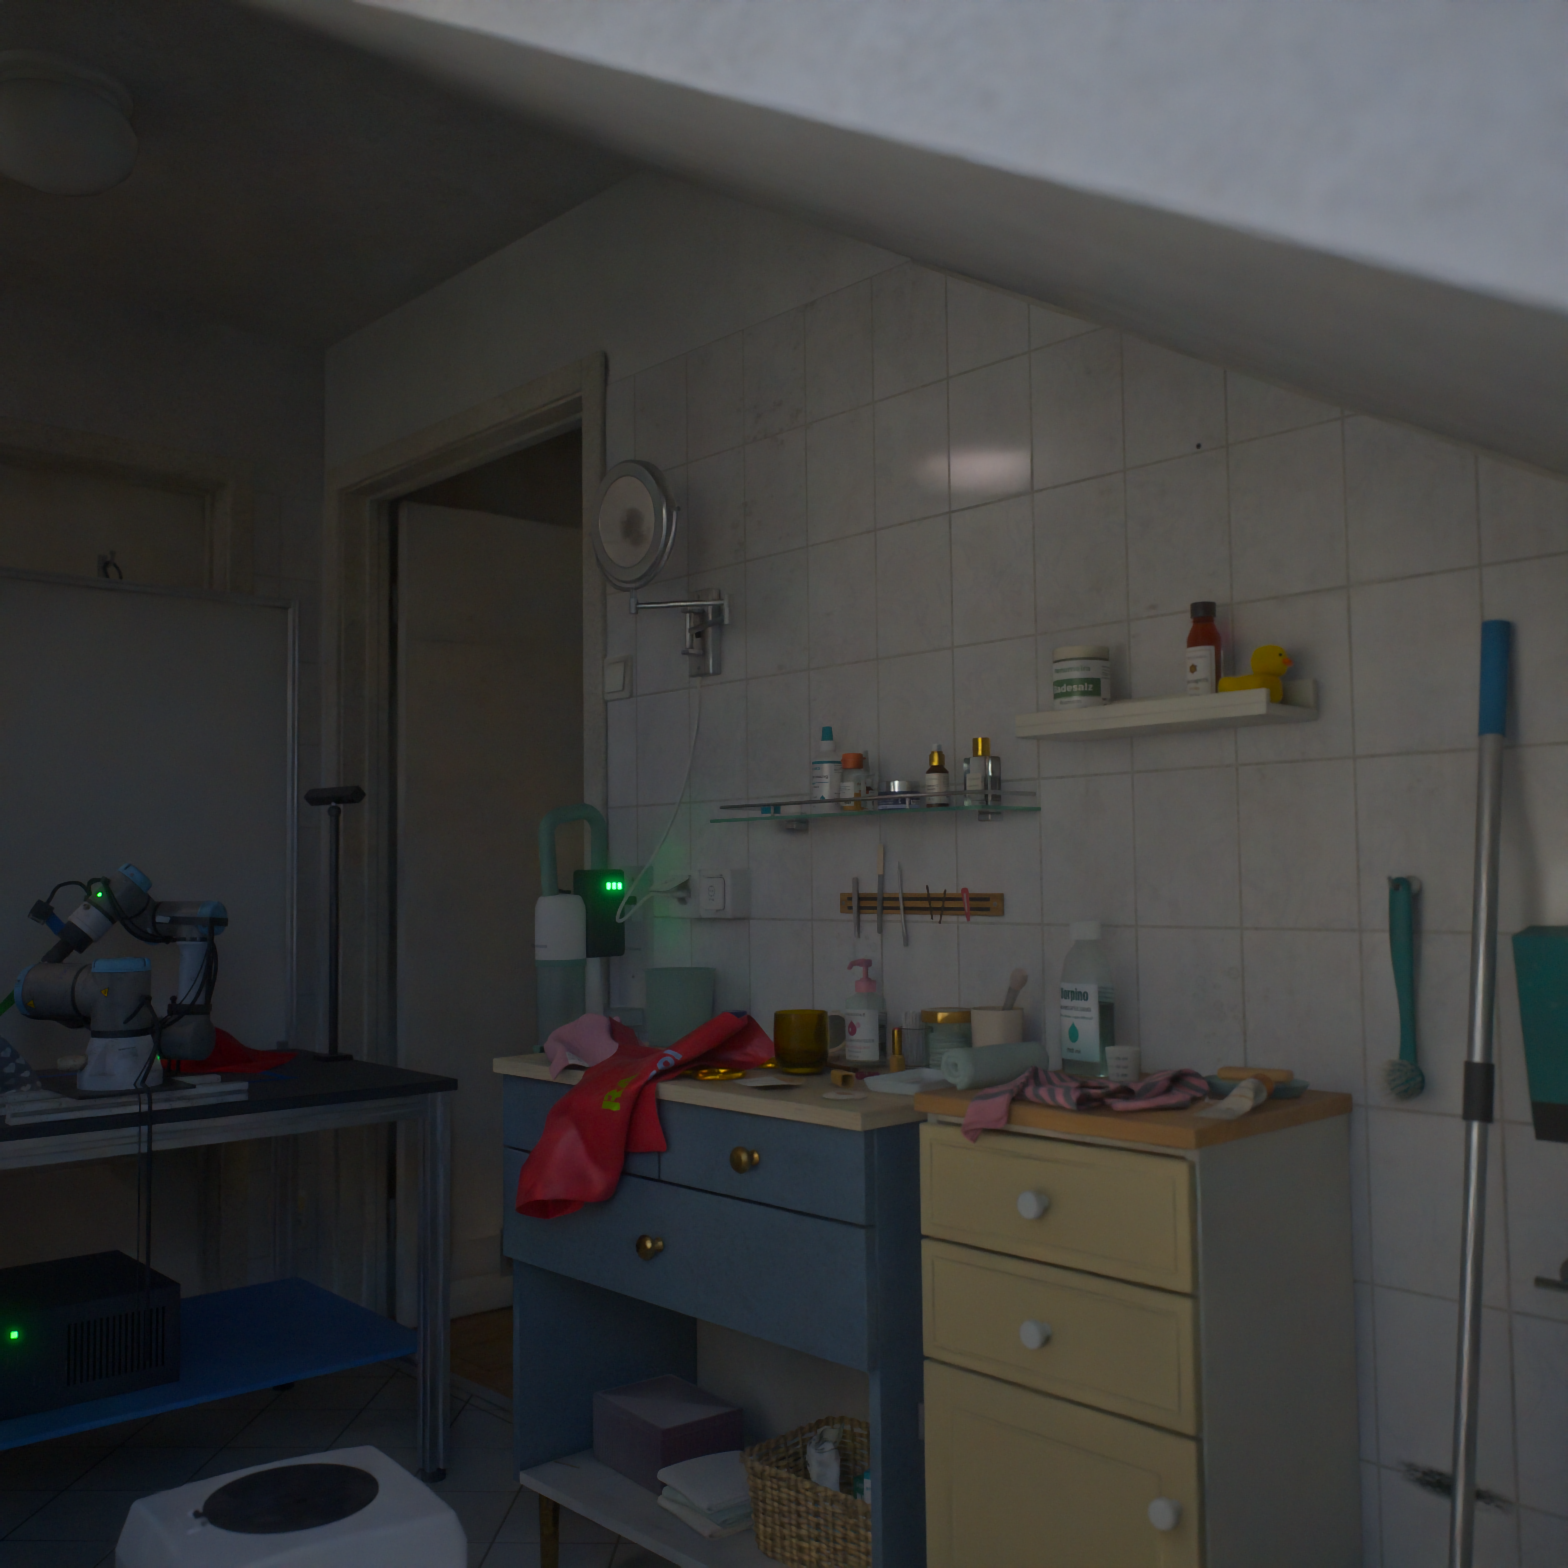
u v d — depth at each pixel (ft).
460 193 9.595
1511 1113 5.338
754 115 2.708
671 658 8.900
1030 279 5.179
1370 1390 5.679
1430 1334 5.521
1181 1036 6.318
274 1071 9.562
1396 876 5.668
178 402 11.568
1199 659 6.018
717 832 8.546
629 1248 6.953
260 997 10.771
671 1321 8.362
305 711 12.117
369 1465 5.740
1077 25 1.970
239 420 11.889
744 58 2.460
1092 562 6.724
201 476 11.594
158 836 10.366
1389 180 1.654
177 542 11.785
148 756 10.350
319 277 10.905
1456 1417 4.892
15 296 10.809
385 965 12.065
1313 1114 5.537
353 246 10.378
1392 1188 5.642
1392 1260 5.633
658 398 9.071
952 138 2.124
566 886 13.039
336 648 11.945
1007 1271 5.545
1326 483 5.922
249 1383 8.396
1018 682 7.007
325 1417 10.020
